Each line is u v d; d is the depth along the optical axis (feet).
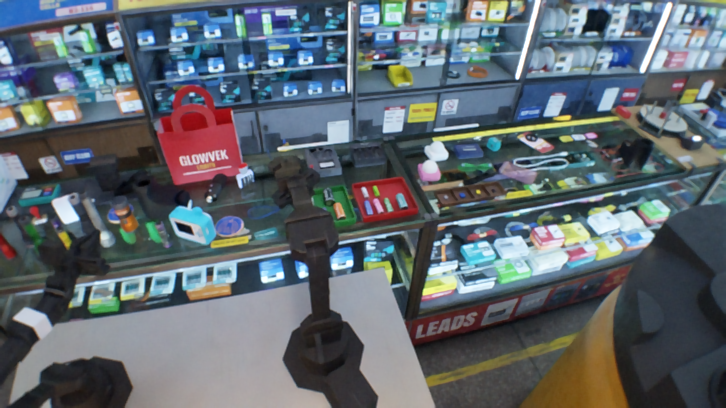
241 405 3.049
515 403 5.708
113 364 3.193
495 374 6.059
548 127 5.795
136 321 3.556
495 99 9.733
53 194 4.142
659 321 2.604
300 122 8.656
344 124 8.978
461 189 4.616
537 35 8.813
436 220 4.299
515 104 9.968
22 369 3.081
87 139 7.669
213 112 4.478
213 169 4.567
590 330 3.559
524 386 5.909
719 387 2.066
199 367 3.267
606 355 3.112
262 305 3.764
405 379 3.269
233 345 3.440
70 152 7.731
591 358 3.274
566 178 4.865
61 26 6.213
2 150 7.300
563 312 6.935
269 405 3.063
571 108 10.488
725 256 2.930
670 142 5.540
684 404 2.066
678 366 2.403
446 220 4.347
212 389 3.132
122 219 3.818
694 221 3.242
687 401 2.058
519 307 6.294
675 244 3.152
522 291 5.988
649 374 2.466
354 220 4.122
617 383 2.832
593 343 3.366
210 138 4.309
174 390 3.100
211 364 3.295
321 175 4.712
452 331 6.205
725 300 2.505
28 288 3.434
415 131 9.805
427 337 6.110
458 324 6.097
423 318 5.670
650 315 2.643
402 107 9.242
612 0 8.666
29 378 3.030
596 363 3.182
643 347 2.611
